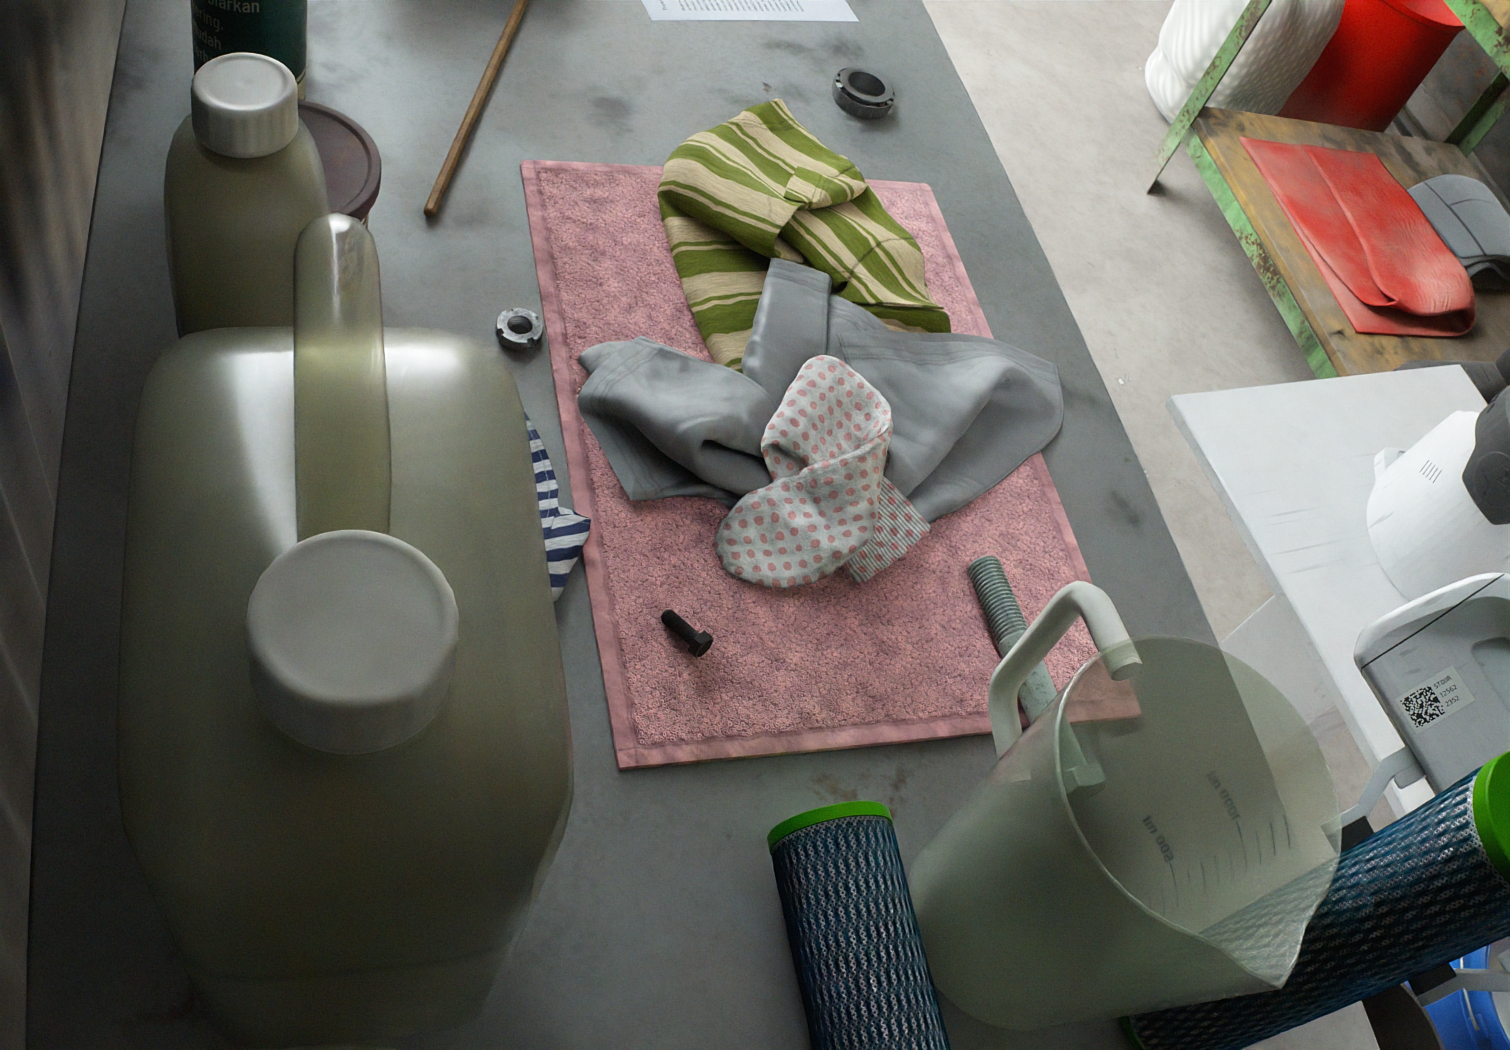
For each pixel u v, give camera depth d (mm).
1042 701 640
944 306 819
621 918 545
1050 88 2603
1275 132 2368
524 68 858
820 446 692
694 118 872
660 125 858
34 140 690
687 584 648
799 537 665
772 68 930
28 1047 451
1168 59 2533
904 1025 494
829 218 817
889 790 614
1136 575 735
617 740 589
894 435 727
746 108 894
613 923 543
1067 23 2787
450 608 284
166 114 750
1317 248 2155
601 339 728
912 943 521
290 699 265
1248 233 2194
